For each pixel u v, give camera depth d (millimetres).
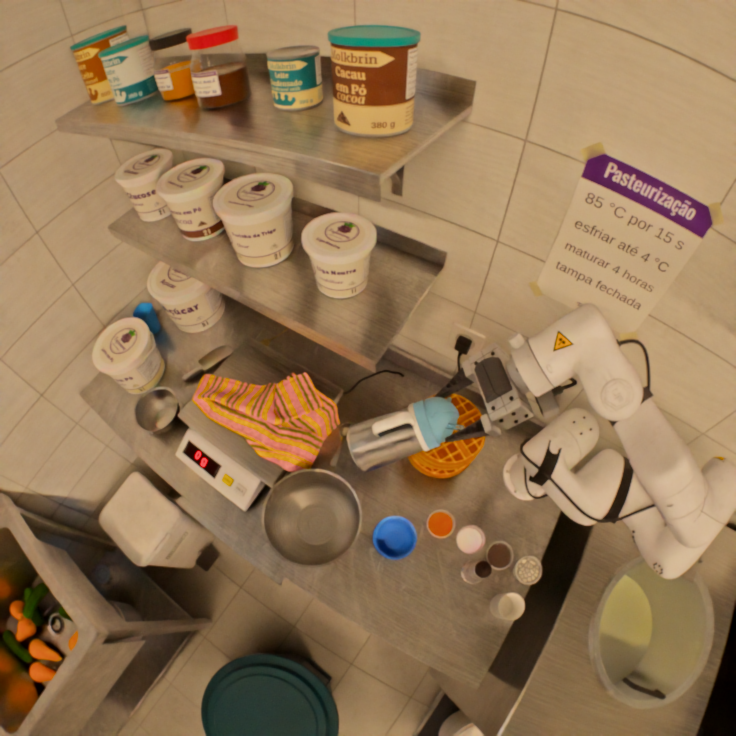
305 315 704
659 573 485
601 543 737
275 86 443
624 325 611
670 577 467
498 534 849
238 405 901
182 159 958
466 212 646
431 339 983
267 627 1457
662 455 425
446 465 804
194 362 1123
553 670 599
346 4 440
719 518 381
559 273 623
